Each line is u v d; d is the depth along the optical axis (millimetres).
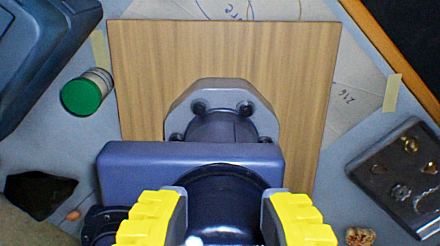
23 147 516
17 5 271
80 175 538
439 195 535
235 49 425
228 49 425
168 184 297
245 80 439
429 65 1349
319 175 527
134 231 112
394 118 479
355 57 440
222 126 368
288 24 409
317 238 110
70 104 407
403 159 505
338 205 554
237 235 227
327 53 424
